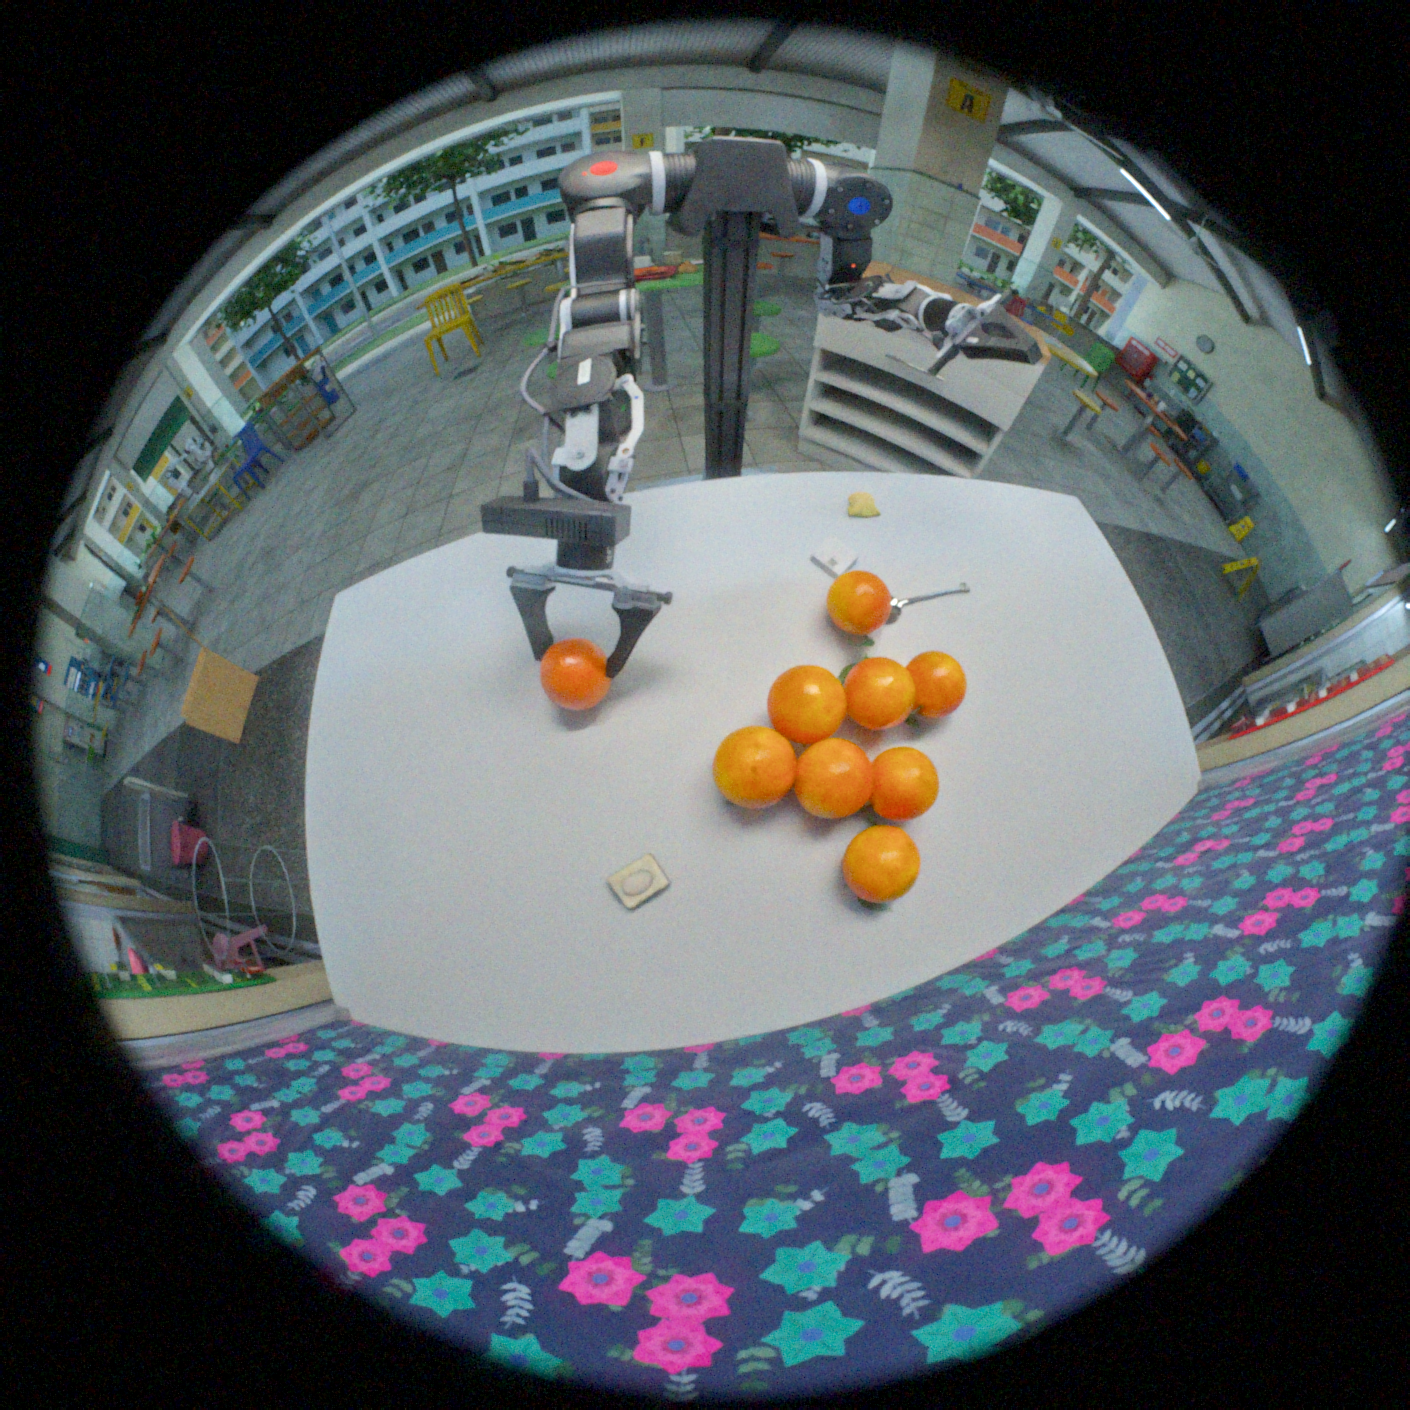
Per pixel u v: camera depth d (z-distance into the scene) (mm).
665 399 1726
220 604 1335
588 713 423
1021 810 402
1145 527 1778
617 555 490
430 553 494
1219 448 2065
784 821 395
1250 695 1335
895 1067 209
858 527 521
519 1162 120
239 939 587
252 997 235
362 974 298
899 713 363
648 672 440
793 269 2935
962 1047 202
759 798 330
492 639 448
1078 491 1757
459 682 429
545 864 371
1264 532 1818
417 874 354
